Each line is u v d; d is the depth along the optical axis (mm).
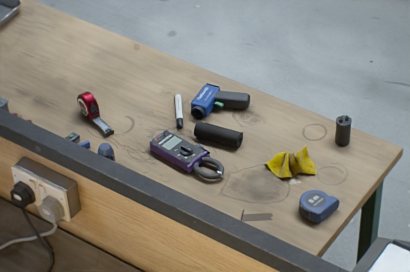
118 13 4695
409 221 3686
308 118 2745
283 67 4363
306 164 2597
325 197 2475
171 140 2653
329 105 4171
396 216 3706
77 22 3104
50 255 2231
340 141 2650
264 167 2612
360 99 4192
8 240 2280
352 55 4407
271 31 4554
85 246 2259
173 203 1996
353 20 4594
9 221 2323
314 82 4282
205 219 1962
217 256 2021
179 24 4616
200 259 2062
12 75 2925
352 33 4523
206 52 4458
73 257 2237
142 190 2025
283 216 2484
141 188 2029
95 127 2748
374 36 4501
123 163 2641
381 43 4463
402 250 2312
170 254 2116
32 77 2915
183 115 2771
